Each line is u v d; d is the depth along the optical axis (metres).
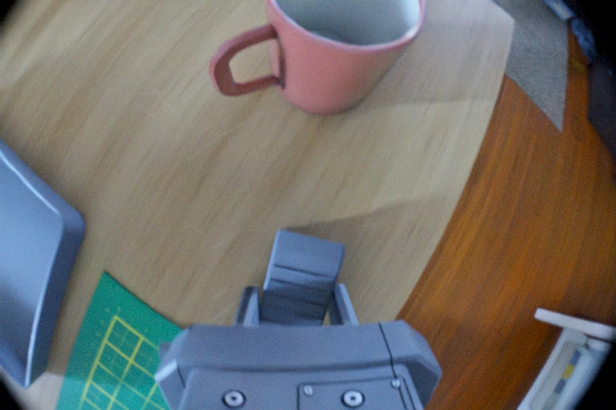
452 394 0.928
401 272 0.205
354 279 0.202
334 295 0.169
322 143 0.208
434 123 0.216
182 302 0.193
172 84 0.204
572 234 1.027
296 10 0.177
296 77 0.159
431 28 0.224
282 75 0.171
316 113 0.203
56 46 0.200
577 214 1.038
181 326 0.191
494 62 0.227
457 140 0.216
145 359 0.184
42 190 0.166
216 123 0.204
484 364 0.946
